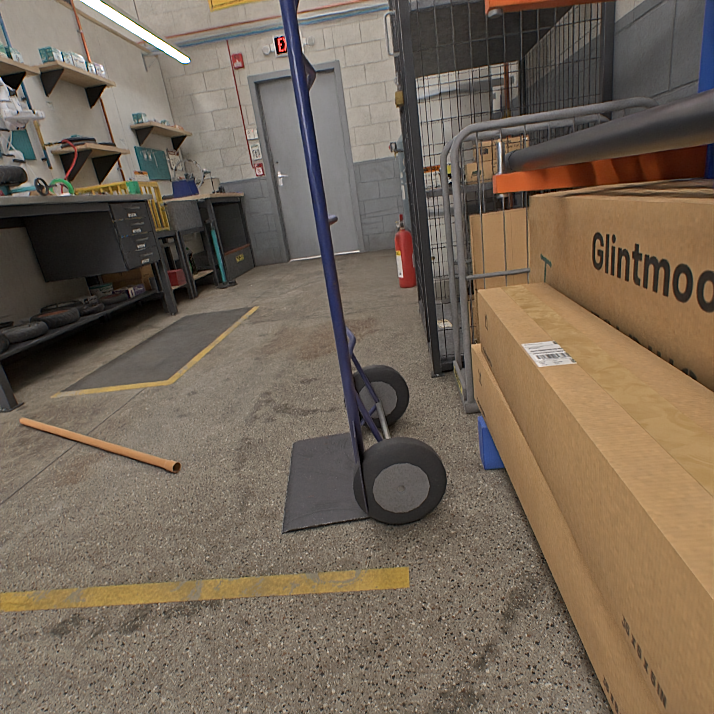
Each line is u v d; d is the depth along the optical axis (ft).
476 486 3.611
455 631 2.474
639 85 4.185
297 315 10.011
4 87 9.041
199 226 15.103
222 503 3.867
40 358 9.573
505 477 3.667
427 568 2.907
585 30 5.142
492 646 2.367
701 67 2.921
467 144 8.510
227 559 3.232
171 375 7.174
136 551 3.445
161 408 6.049
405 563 2.971
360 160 18.117
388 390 4.556
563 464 1.806
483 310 3.449
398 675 2.293
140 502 4.051
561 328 2.513
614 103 3.750
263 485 4.035
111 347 9.616
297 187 19.021
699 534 1.054
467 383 4.649
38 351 10.212
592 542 1.563
